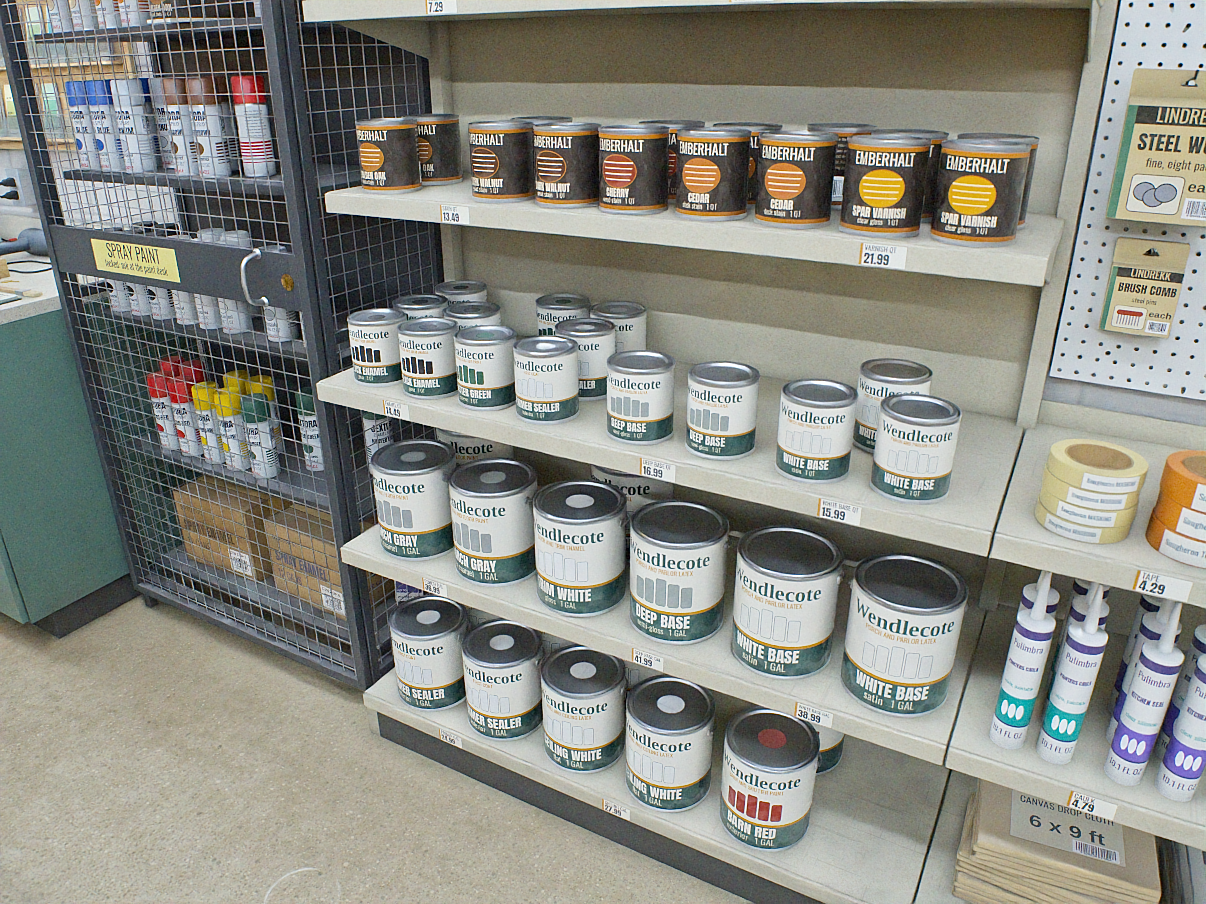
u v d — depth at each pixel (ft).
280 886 5.372
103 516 7.817
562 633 5.178
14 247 8.357
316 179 5.776
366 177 5.085
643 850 5.580
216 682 7.170
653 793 5.383
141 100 5.614
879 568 4.479
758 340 5.436
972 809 5.034
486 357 4.861
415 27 5.540
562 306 5.508
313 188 5.278
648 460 4.420
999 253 3.531
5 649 7.551
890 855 5.090
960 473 4.210
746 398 4.257
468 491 5.276
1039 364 4.573
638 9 4.565
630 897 5.306
